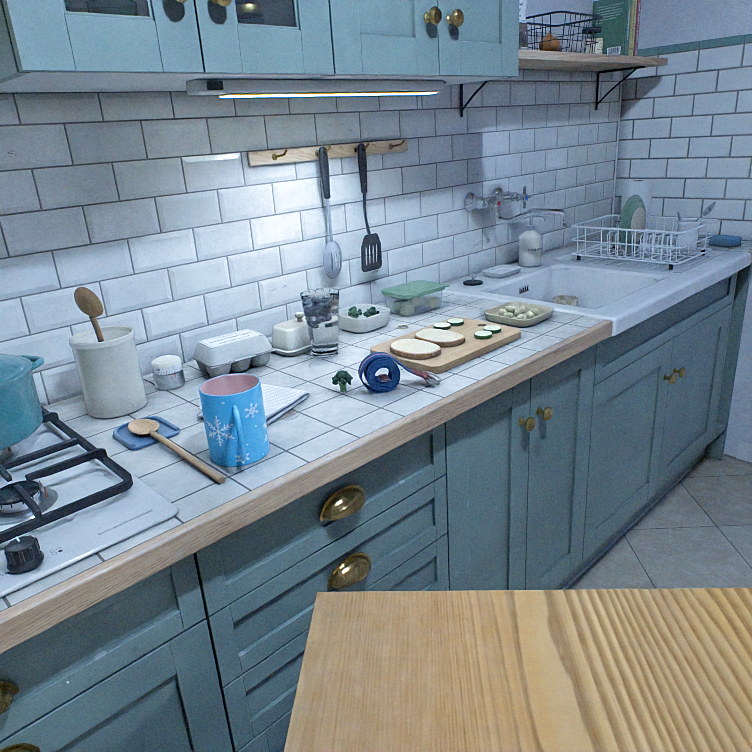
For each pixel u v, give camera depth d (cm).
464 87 190.6
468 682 72.0
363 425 110.1
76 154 120.5
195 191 139.0
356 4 118.7
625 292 205.3
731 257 213.7
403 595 86.1
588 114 241.3
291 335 146.8
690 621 78.6
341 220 168.8
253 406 97.5
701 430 240.4
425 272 196.6
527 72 210.1
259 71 108.0
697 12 230.0
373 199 175.6
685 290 184.9
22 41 83.5
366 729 67.1
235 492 91.8
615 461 189.7
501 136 207.9
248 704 105.1
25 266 118.6
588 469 176.0
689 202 250.6
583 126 241.0
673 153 249.6
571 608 81.9
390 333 159.2
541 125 222.2
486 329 148.3
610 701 68.5
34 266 119.6
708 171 242.5
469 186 202.3
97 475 97.8
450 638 78.4
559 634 77.9
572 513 175.2
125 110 124.9
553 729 65.8
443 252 200.4
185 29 97.8
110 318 131.9
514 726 66.4
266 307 158.4
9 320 118.7
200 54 100.3
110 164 125.3
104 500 90.7
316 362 142.3
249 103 143.0
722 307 224.1
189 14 97.7
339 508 106.0
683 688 69.5
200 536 85.2
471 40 143.4
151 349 139.5
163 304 139.5
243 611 98.9
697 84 236.6
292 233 158.8
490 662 74.5
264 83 116.8
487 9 144.8
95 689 83.8
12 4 81.8
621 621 79.3
